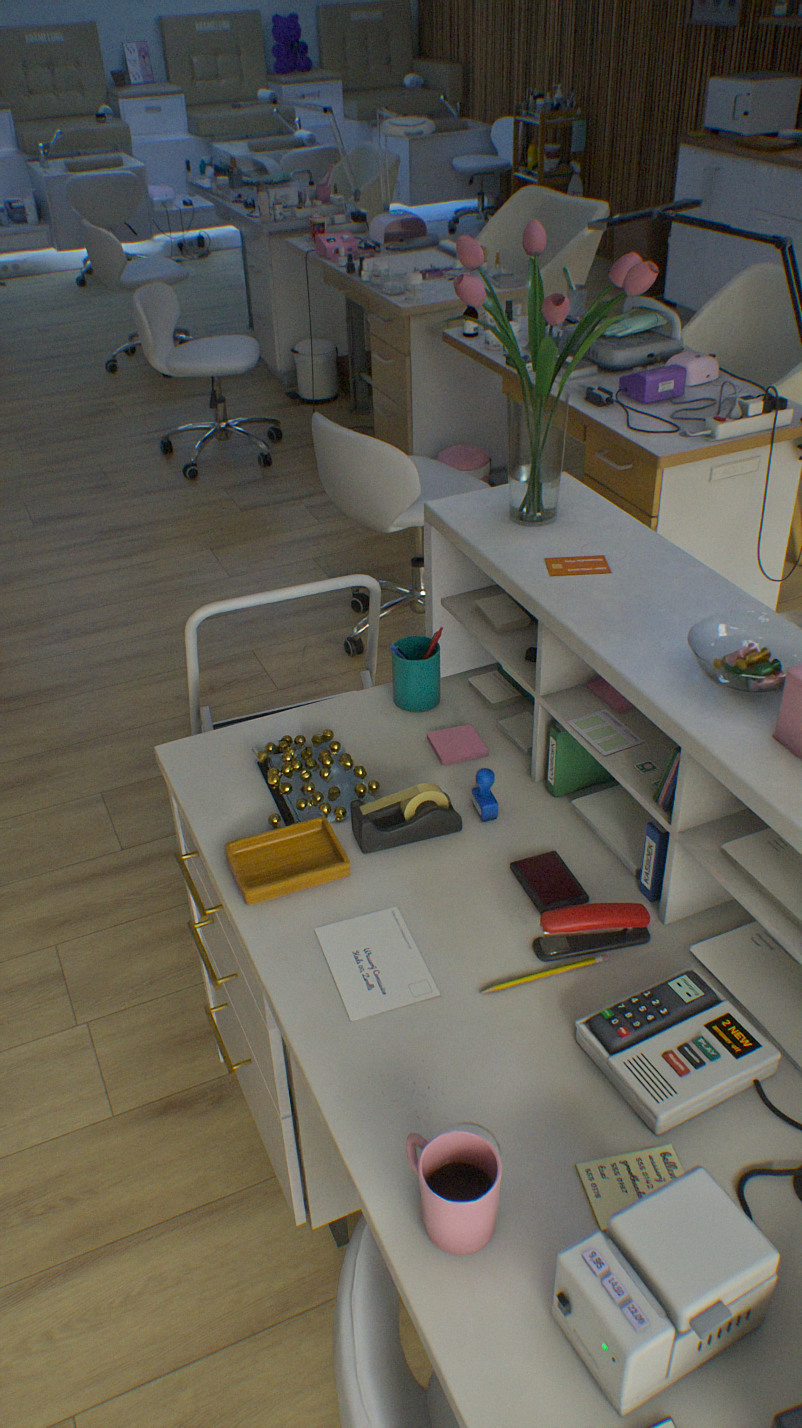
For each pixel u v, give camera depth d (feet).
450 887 5.044
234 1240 6.362
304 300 17.425
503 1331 3.452
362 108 27.033
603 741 5.025
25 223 24.515
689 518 9.593
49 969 8.083
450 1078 4.212
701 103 20.373
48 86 25.934
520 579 5.170
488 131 26.581
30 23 25.548
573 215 15.549
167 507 14.517
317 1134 5.698
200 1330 5.961
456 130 26.384
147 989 7.896
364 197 18.764
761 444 9.297
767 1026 4.318
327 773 5.603
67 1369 5.824
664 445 9.133
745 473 9.574
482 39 26.489
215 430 15.428
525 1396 3.299
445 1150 3.719
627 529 5.550
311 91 27.224
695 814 4.505
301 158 23.366
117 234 24.471
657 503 9.374
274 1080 5.394
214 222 25.649
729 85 18.105
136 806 9.558
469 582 6.175
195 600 12.470
